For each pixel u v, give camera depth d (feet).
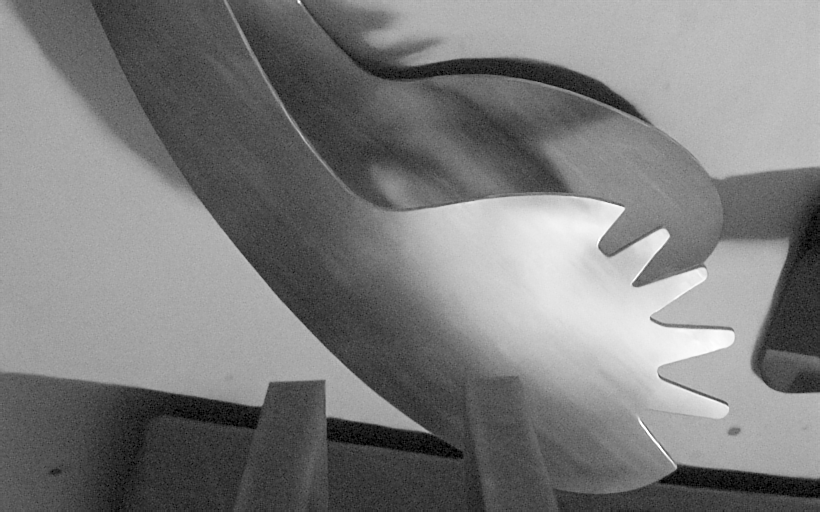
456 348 0.551
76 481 0.787
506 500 0.245
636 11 0.620
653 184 0.659
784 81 0.658
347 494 0.727
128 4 0.494
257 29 0.588
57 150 0.628
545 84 0.619
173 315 0.706
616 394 0.568
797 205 0.713
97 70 0.603
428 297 0.541
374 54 0.617
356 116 0.628
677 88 0.652
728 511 0.822
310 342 0.732
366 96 0.621
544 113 0.627
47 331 0.703
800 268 0.734
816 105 0.670
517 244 0.539
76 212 0.653
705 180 0.652
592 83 0.643
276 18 0.586
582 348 0.557
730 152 0.682
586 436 0.575
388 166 0.653
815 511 0.849
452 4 0.605
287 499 0.244
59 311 0.695
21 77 0.600
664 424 0.818
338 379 0.754
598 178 0.658
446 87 0.622
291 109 0.619
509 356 0.554
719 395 0.807
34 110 0.612
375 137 0.640
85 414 0.749
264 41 0.592
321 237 0.532
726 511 0.822
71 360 0.719
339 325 0.550
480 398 0.304
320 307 0.547
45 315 0.695
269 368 0.741
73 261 0.673
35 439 0.758
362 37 0.610
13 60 0.594
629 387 0.568
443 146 0.650
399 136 0.643
